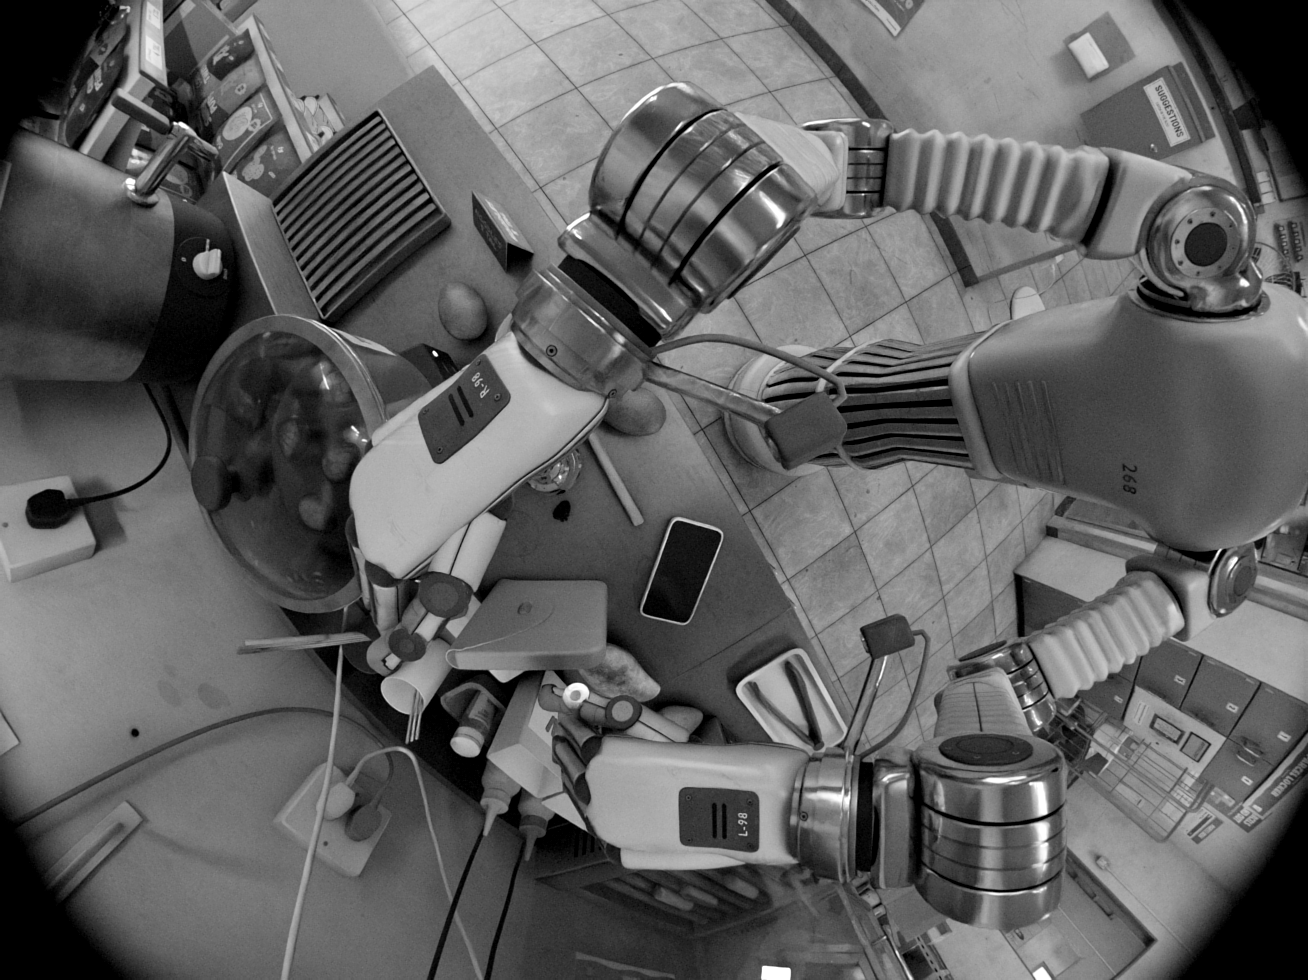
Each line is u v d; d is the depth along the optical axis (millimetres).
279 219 288
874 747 127
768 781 128
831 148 176
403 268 346
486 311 345
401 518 110
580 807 160
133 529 180
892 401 525
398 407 234
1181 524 145
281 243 289
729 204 86
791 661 495
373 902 193
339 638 312
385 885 218
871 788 107
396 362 264
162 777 112
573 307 99
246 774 182
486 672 459
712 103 76
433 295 358
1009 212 163
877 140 183
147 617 167
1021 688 205
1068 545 1394
